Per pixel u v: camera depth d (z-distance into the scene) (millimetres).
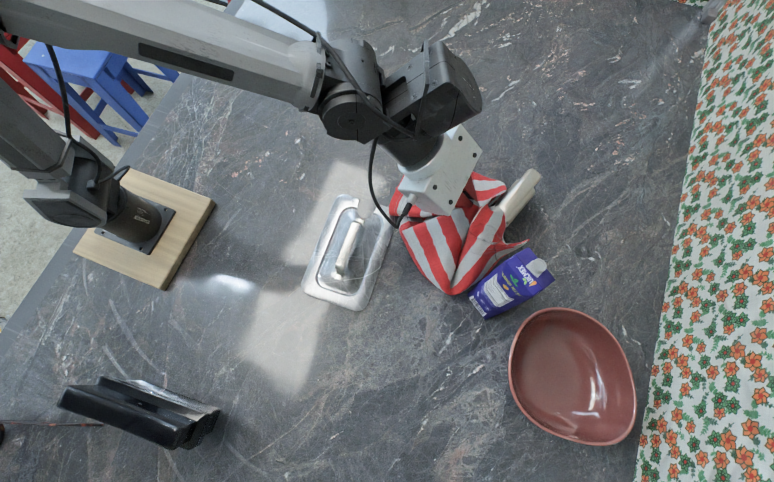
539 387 502
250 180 616
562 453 487
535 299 550
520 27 710
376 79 329
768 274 396
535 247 574
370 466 485
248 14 729
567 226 584
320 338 536
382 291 556
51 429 503
